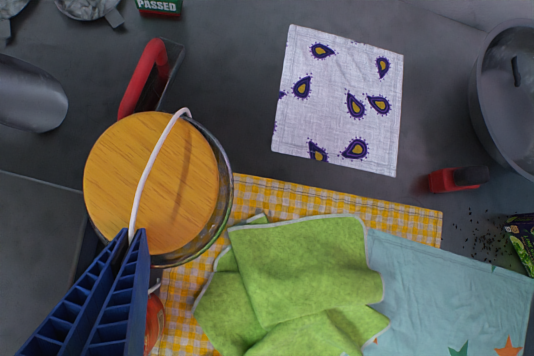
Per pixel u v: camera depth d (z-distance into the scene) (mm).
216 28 405
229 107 397
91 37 383
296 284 349
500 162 398
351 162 409
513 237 424
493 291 419
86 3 385
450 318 406
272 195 392
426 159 426
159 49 329
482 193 434
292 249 376
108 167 210
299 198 396
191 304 365
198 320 353
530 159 441
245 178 389
